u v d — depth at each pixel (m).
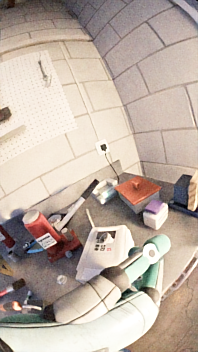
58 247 0.339
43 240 0.306
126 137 0.796
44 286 0.231
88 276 0.173
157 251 0.087
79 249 0.353
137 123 0.719
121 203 0.512
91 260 0.211
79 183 0.673
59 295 0.201
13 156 0.475
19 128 0.408
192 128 0.418
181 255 0.203
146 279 0.070
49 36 0.328
